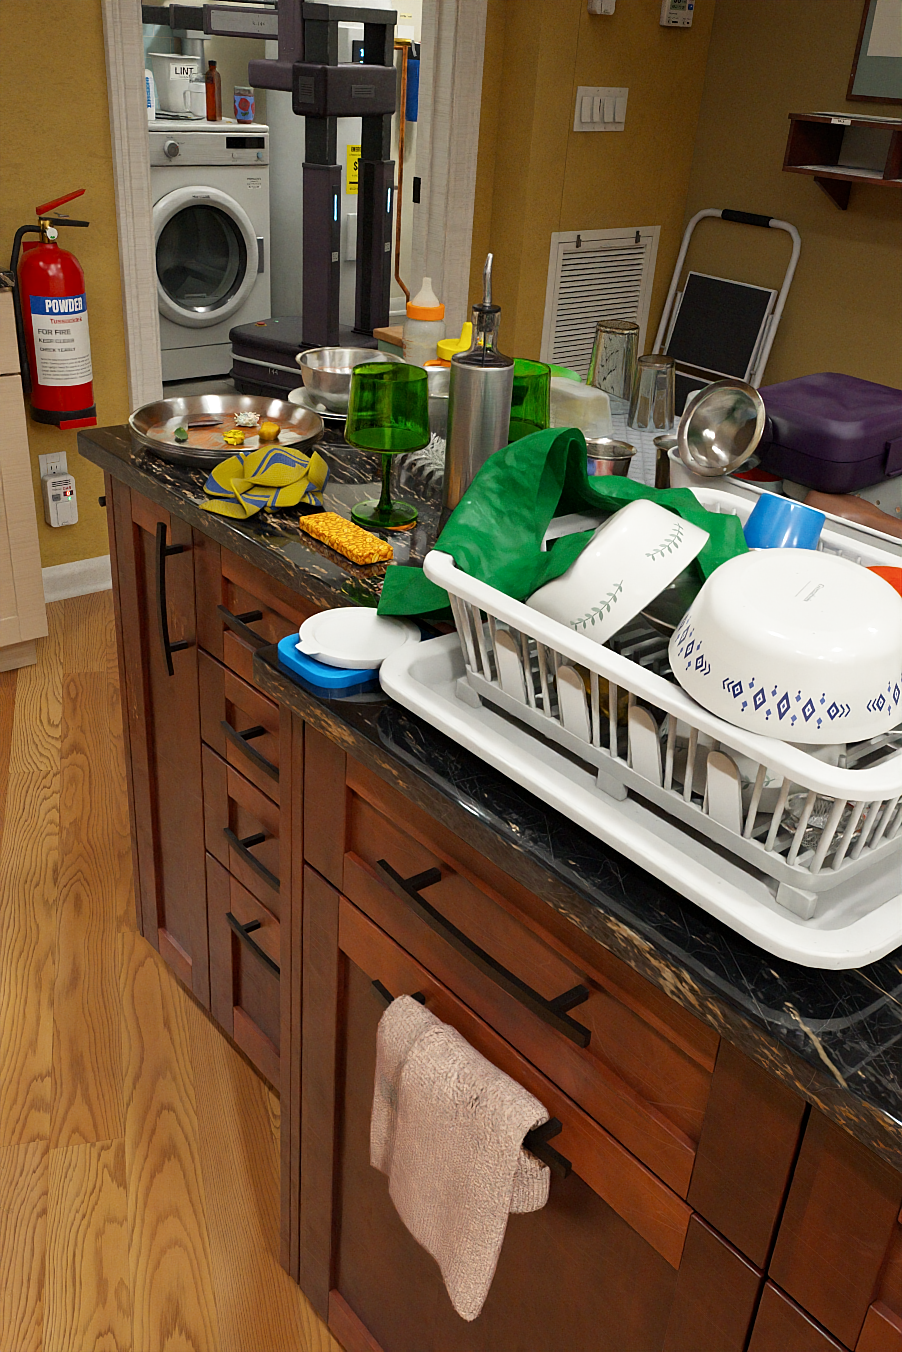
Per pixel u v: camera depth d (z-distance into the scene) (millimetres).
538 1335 1041
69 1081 1813
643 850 783
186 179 4843
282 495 1342
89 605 3235
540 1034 911
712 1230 818
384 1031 1003
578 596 856
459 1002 991
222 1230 1609
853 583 763
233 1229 1611
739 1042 712
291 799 1126
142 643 1646
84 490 3203
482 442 1244
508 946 928
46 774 2520
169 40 5359
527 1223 1009
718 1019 721
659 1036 818
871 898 797
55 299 2791
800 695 719
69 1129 1737
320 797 1081
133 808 1820
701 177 3909
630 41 3569
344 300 5715
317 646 1031
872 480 1213
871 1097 652
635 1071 847
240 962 1678
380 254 4835
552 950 886
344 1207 1284
